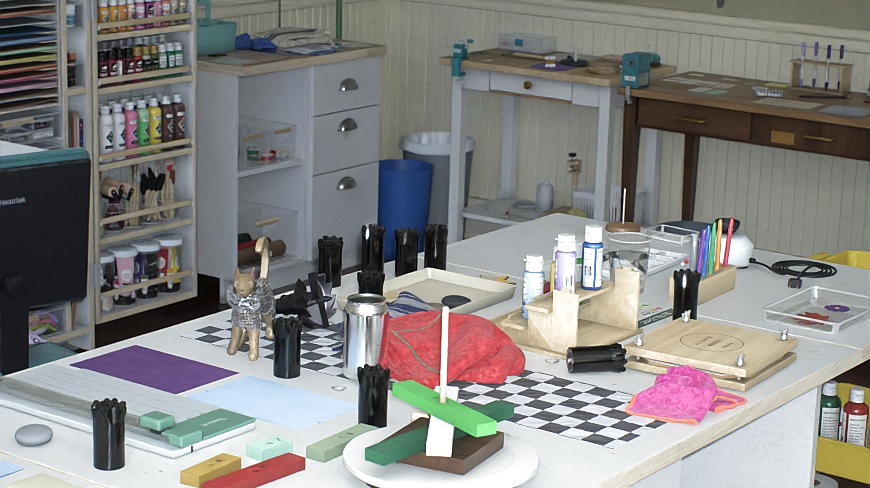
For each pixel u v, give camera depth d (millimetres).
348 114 6696
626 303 3129
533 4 7082
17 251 4050
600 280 3105
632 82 6309
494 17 7213
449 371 2820
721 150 6744
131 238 5971
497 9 7189
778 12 6523
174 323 6186
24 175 4009
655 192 6845
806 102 6139
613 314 3148
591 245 3086
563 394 2813
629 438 2634
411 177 6948
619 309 3139
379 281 3115
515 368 2890
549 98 6637
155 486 2410
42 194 4051
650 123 6312
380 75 6806
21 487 2383
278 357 2845
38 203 4051
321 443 2534
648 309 3275
